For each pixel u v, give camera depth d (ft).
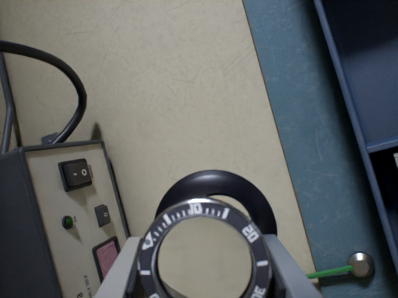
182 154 0.764
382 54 0.594
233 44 0.704
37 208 0.590
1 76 0.906
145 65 0.778
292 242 0.695
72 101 0.857
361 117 0.612
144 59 0.778
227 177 0.466
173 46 0.751
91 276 0.669
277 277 0.344
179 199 0.461
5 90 0.906
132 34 0.784
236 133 0.717
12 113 0.901
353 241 0.648
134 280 0.343
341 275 0.660
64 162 0.671
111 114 0.821
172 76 0.757
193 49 0.735
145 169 0.800
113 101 0.816
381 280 0.636
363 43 0.603
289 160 0.677
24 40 0.896
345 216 0.649
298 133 0.667
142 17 0.771
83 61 0.836
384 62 0.594
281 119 0.676
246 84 0.701
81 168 0.705
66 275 0.615
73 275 0.629
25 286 0.608
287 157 0.678
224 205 0.337
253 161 0.709
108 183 0.786
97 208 0.724
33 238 0.592
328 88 0.642
